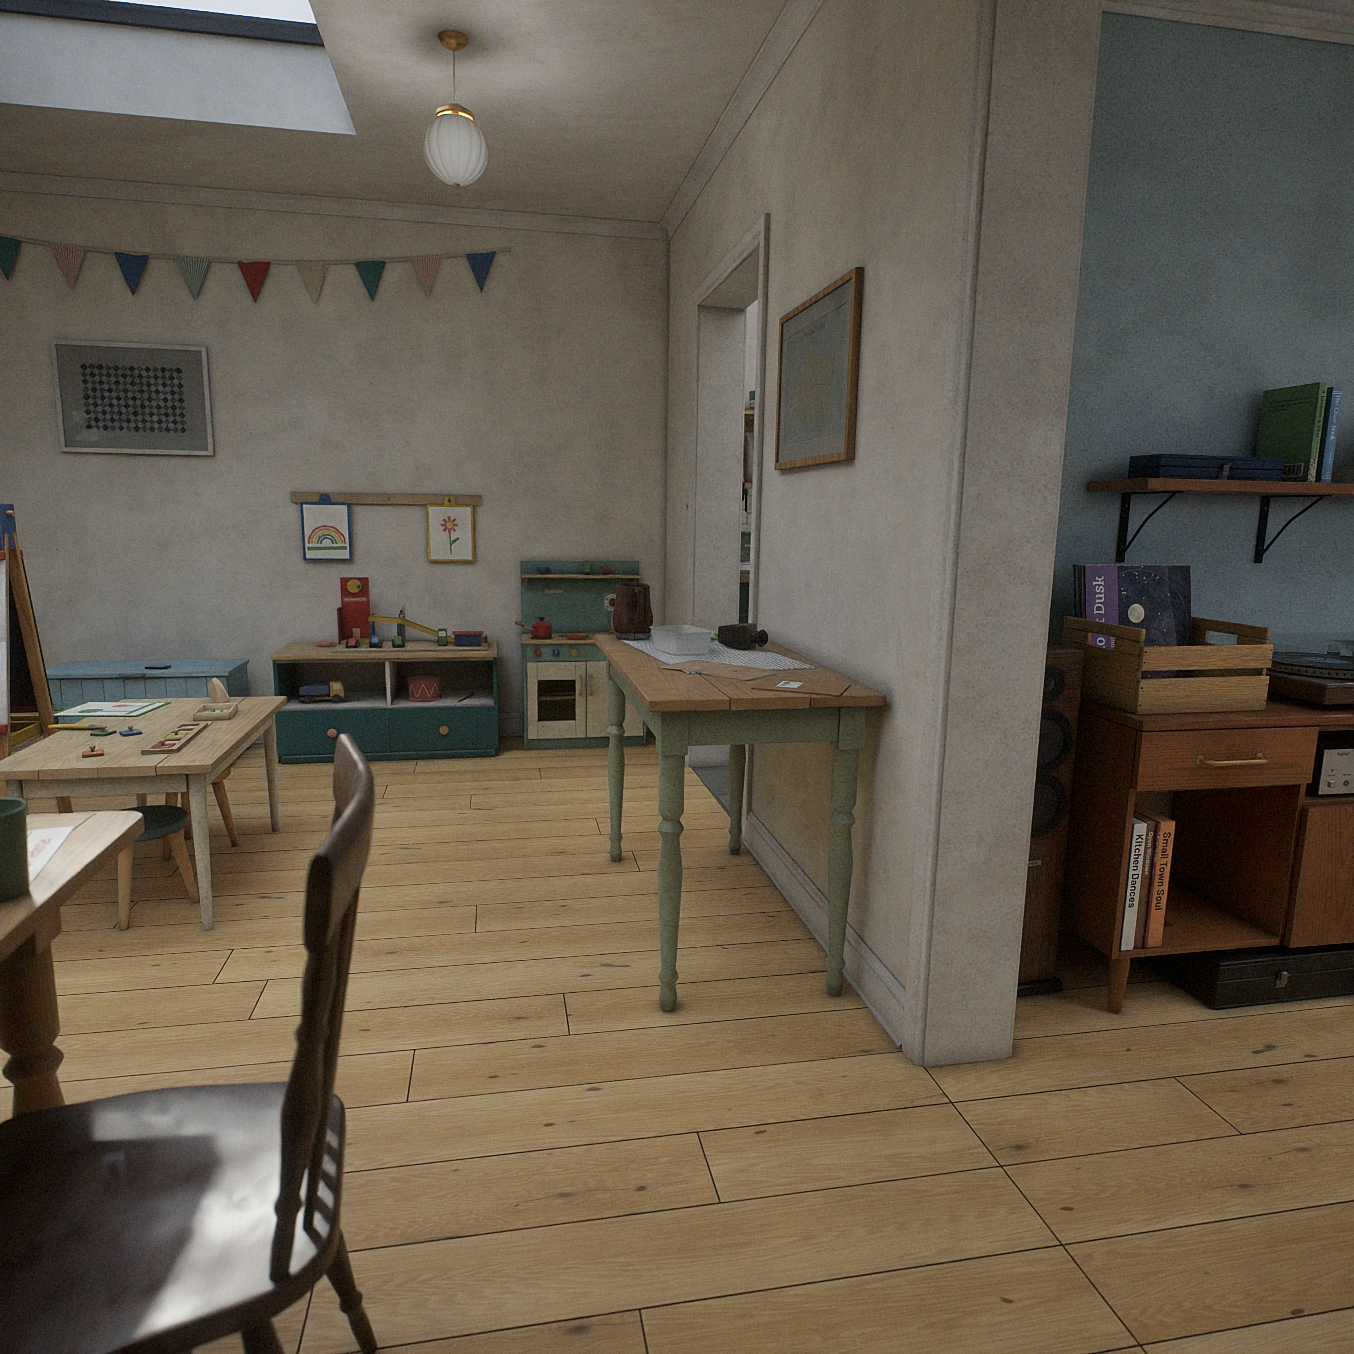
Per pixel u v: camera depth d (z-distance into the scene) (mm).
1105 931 2220
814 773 2674
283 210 4305
